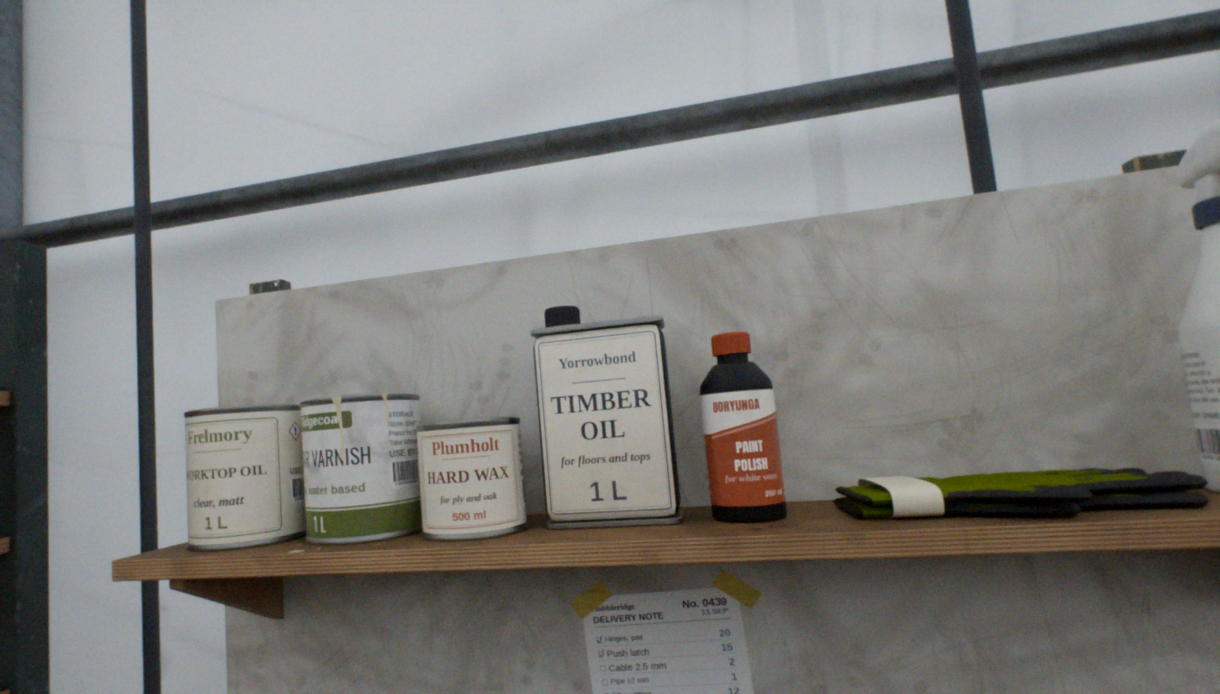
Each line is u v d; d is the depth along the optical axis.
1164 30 0.768
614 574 0.614
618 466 0.522
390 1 1.150
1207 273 0.460
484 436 0.521
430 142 1.113
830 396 0.583
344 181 1.003
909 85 0.831
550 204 1.057
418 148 1.117
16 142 1.278
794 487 0.584
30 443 0.764
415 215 1.108
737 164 0.994
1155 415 0.527
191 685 1.137
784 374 0.593
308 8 1.190
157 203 1.082
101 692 1.176
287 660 0.683
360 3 1.164
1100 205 0.547
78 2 1.312
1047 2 0.914
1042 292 0.551
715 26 1.019
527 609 0.630
